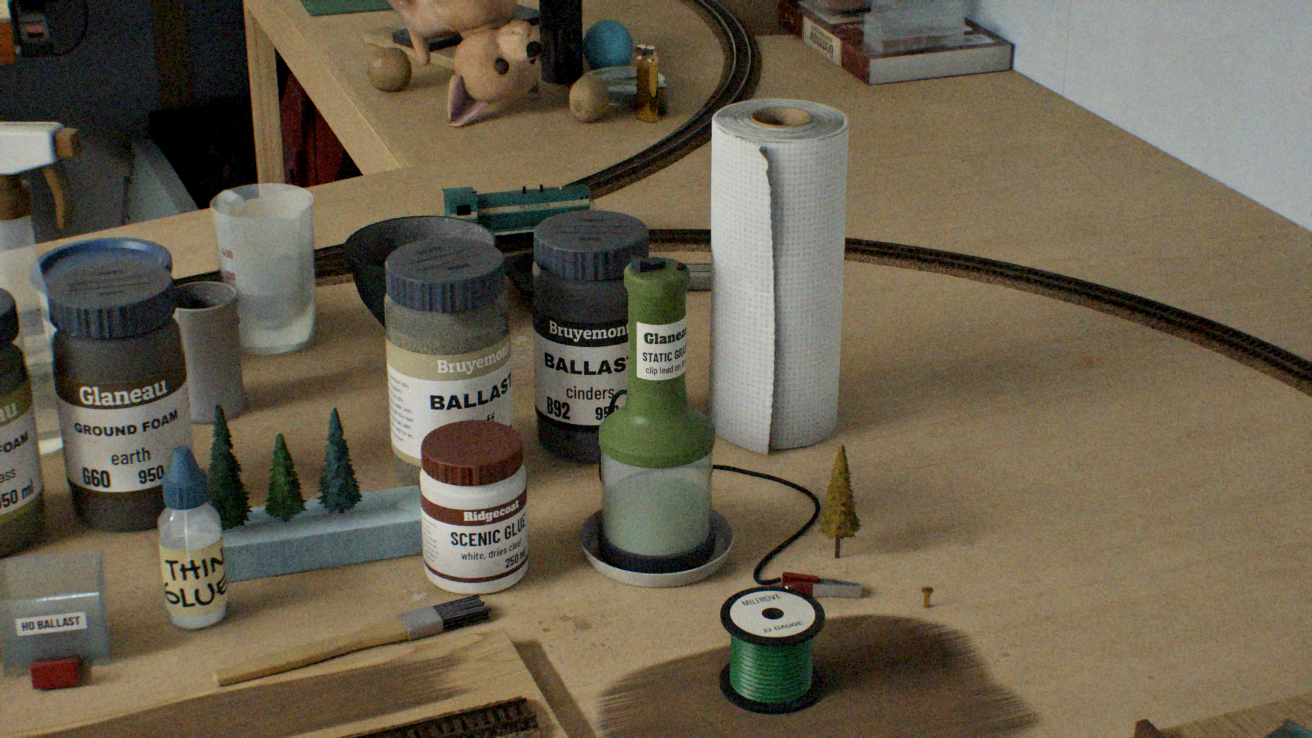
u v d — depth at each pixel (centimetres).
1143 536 134.2
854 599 126.7
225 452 126.5
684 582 127.9
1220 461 144.2
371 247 166.4
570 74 228.0
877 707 115.8
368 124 220.2
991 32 237.3
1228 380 156.8
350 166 326.1
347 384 155.3
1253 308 169.9
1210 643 122.3
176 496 119.8
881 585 128.3
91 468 131.9
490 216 178.0
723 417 146.2
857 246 180.0
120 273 132.6
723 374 144.9
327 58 238.3
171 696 116.6
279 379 156.1
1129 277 176.1
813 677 118.1
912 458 144.4
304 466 142.8
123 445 131.0
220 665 119.5
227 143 368.2
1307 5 182.9
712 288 144.7
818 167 137.6
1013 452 145.4
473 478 123.6
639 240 138.7
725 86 224.7
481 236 166.4
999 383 156.1
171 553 120.8
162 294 129.9
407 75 223.9
